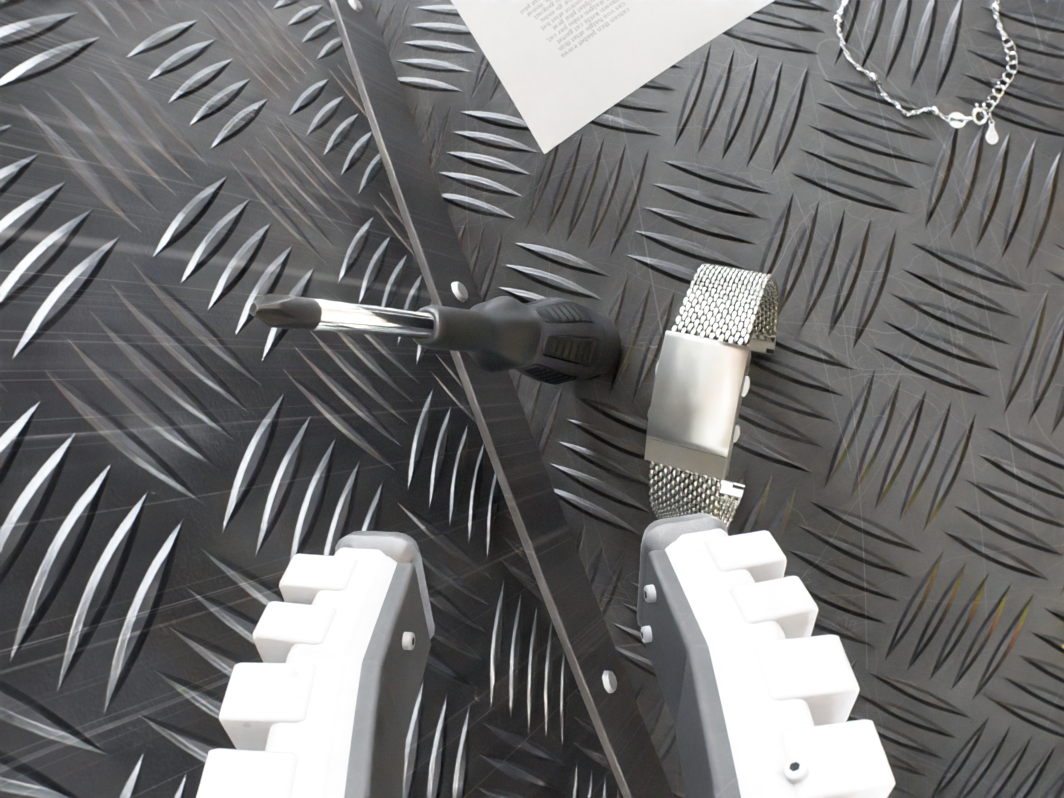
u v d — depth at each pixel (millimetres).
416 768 147
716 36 223
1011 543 187
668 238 236
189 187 156
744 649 80
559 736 200
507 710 185
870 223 205
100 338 120
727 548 97
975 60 184
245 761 66
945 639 197
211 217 160
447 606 182
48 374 106
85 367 114
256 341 159
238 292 160
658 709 243
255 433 148
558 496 258
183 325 141
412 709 96
